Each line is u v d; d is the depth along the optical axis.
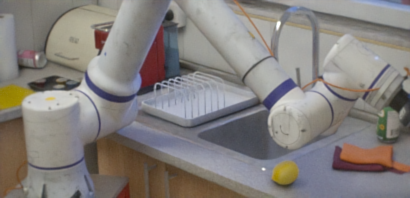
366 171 2.259
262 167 2.296
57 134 2.240
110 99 2.341
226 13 1.913
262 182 2.213
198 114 2.687
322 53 2.714
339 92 1.903
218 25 1.902
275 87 1.860
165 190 2.458
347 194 2.128
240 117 2.683
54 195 2.277
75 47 3.215
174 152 2.424
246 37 1.896
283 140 1.844
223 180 2.264
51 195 2.277
